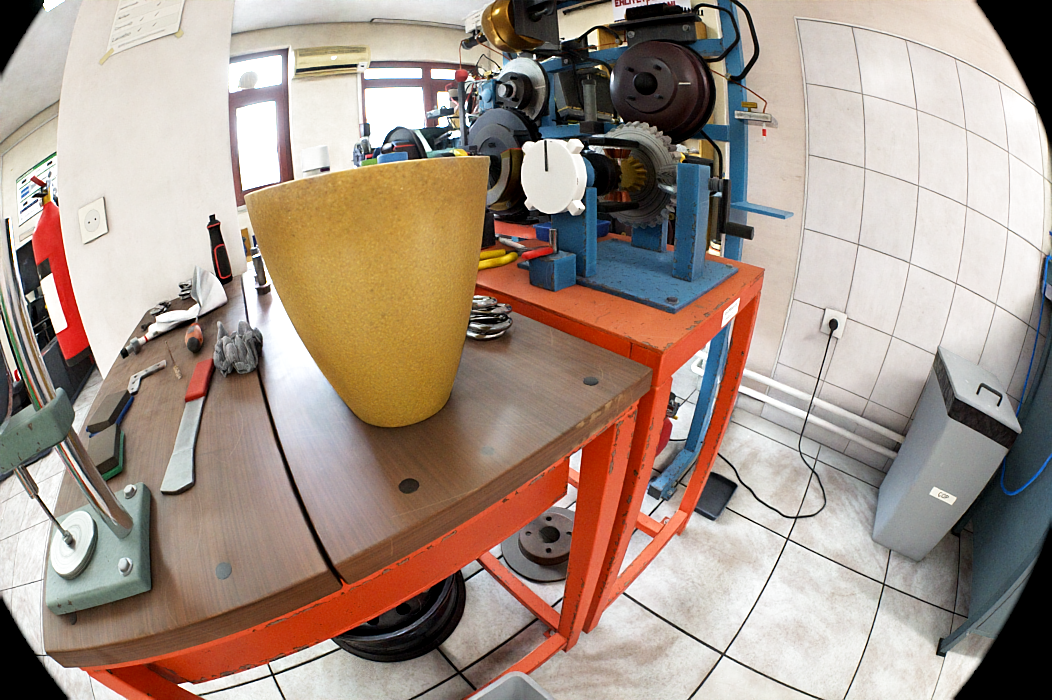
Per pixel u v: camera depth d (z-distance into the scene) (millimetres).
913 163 500
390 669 533
